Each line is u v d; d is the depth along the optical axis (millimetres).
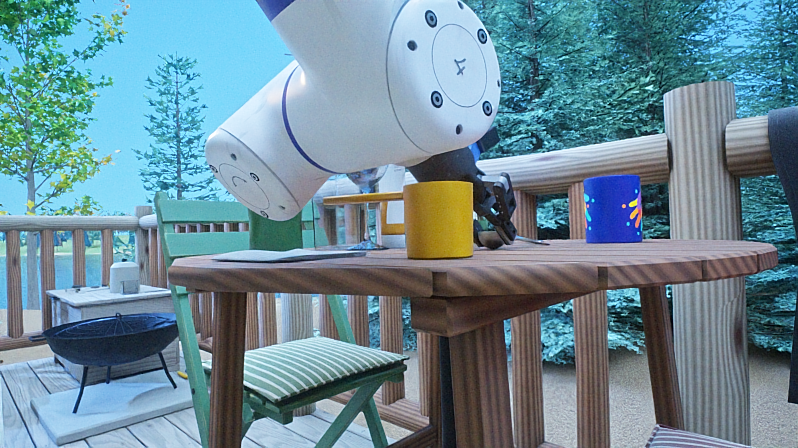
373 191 1503
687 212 885
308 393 851
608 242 665
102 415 1829
